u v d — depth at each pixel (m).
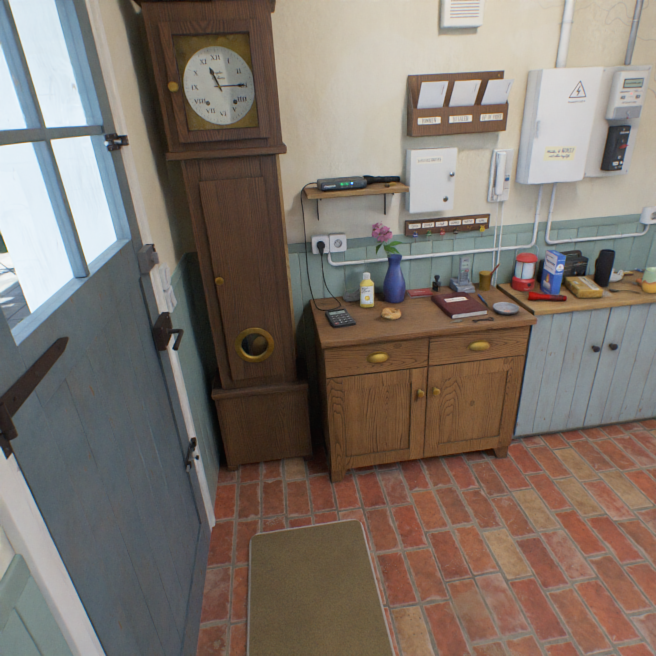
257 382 2.141
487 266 2.323
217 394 2.105
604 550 1.813
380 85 1.901
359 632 1.570
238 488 2.219
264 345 2.121
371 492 2.150
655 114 2.120
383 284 2.142
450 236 2.223
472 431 2.184
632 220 2.328
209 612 1.667
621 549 1.813
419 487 2.163
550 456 2.307
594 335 2.157
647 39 1.973
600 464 2.238
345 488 2.181
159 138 1.836
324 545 1.892
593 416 2.383
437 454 2.206
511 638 1.535
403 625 1.589
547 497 2.069
